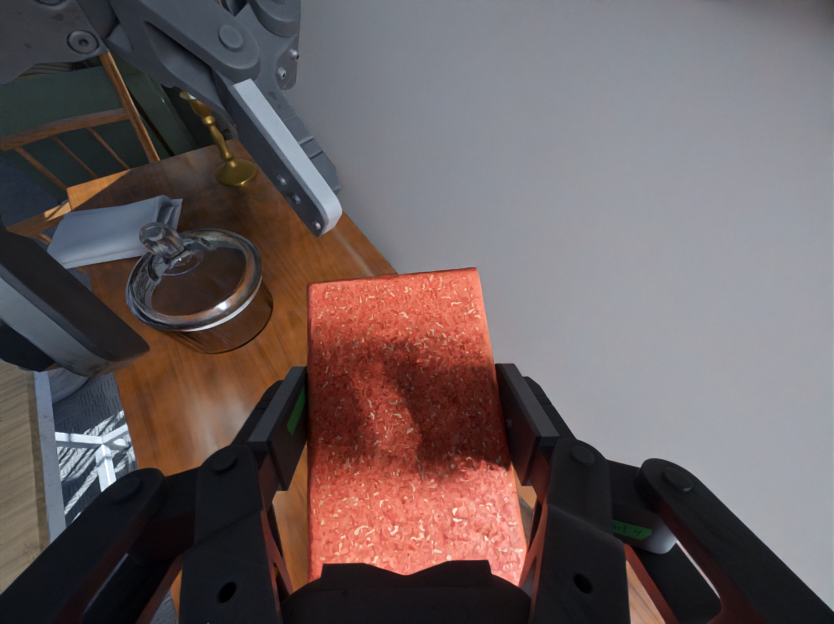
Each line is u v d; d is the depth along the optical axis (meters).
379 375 0.098
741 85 0.128
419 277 0.107
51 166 1.443
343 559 0.084
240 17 0.072
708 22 0.127
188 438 0.389
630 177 0.180
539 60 0.189
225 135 1.963
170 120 1.581
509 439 0.094
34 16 0.060
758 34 0.119
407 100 0.311
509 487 0.088
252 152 0.085
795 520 0.204
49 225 0.839
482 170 0.275
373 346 0.101
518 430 0.087
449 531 0.085
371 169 0.461
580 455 0.067
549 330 0.312
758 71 0.123
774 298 0.155
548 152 0.214
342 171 0.566
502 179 0.261
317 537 0.085
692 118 0.146
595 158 0.191
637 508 0.062
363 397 0.096
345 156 0.518
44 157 1.407
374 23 0.293
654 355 0.228
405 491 0.088
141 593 0.061
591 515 0.056
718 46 0.128
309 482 0.090
